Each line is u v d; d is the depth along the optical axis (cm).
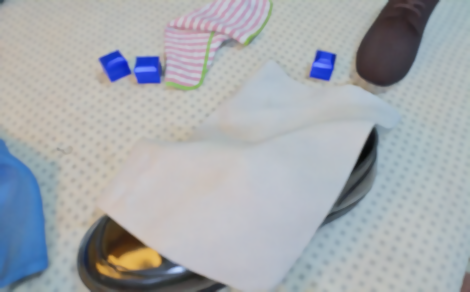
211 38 45.1
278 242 25.7
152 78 41.7
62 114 39.7
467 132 39.2
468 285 85.9
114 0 52.1
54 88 41.9
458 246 32.6
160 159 30.0
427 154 37.4
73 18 49.6
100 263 27.0
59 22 49.1
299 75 43.9
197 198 26.5
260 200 25.3
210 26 45.4
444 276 30.9
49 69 43.8
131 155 32.1
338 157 27.3
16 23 48.9
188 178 28.1
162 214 27.2
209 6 48.8
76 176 35.3
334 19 50.3
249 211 25.3
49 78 42.9
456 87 43.1
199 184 27.3
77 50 45.8
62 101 40.8
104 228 28.5
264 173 25.8
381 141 38.4
